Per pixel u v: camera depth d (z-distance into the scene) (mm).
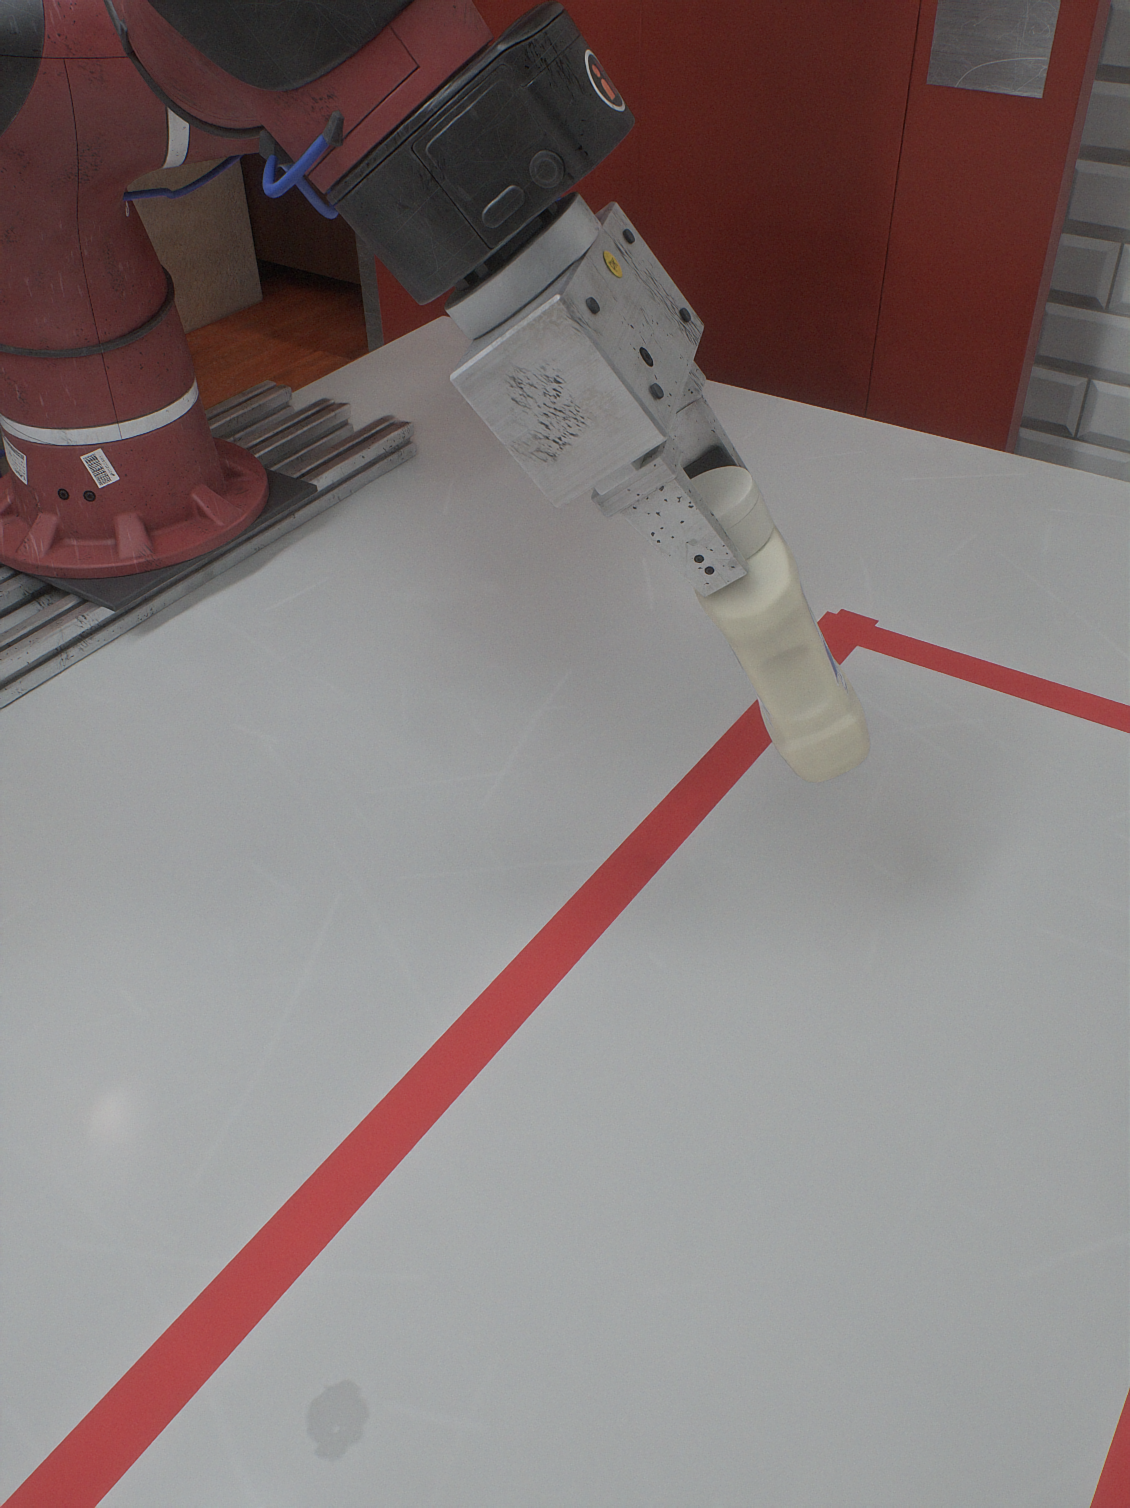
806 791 764
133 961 669
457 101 442
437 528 1013
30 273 782
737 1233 546
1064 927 677
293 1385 500
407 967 663
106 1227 553
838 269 1375
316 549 991
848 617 906
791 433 1132
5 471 2655
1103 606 912
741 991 648
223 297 3270
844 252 1361
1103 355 1456
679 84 1369
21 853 734
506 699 839
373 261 1815
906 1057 615
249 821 752
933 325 1348
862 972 656
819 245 1373
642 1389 497
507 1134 585
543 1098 600
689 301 1500
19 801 769
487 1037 628
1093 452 1520
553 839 736
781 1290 526
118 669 872
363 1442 483
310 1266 538
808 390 1471
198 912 696
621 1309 521
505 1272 534
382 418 1098
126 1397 497
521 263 473
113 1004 648
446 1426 487
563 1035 628
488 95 440
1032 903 691
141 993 653
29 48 672
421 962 666
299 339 3177
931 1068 610
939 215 1285
